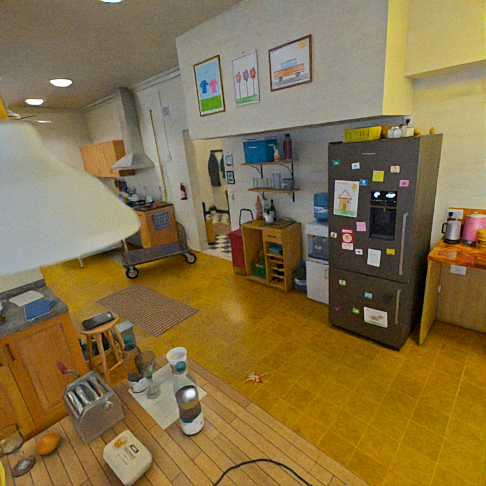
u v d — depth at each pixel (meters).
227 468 0.925
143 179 6.264
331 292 2.858
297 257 3.843
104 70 4.298
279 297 3.681
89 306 3.914
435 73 2.319
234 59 2.841
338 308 2.854
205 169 8.392
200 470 0.927
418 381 2.266
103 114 6.645
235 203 4.518
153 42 3.398
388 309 2.502
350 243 2.561
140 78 4.943
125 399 1.225
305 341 2.836
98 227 0.369
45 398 2.081
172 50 3.728
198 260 5.165
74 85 4.985
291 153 3.433
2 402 1.897
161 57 3.960
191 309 3.590
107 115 6.527
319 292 3.427
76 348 2.179
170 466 0.947
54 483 0.930
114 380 2.573
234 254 4.388
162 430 1.073
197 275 4.554
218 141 7.910
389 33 1.980
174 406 1.168
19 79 4.339
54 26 2.763
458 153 2.457
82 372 2.239
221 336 3.031
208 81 3.167
